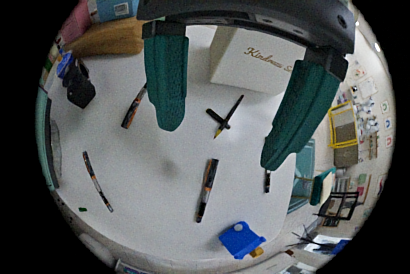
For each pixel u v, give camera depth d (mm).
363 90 1030
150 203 151
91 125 142
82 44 95
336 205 1181
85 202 77
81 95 111
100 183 121
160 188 166
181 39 60
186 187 181
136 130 179
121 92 182
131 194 143
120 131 167
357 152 1035
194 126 214
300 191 1162
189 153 199
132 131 175
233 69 203
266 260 655
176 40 57
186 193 178
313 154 1419
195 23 58
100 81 166
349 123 1447
